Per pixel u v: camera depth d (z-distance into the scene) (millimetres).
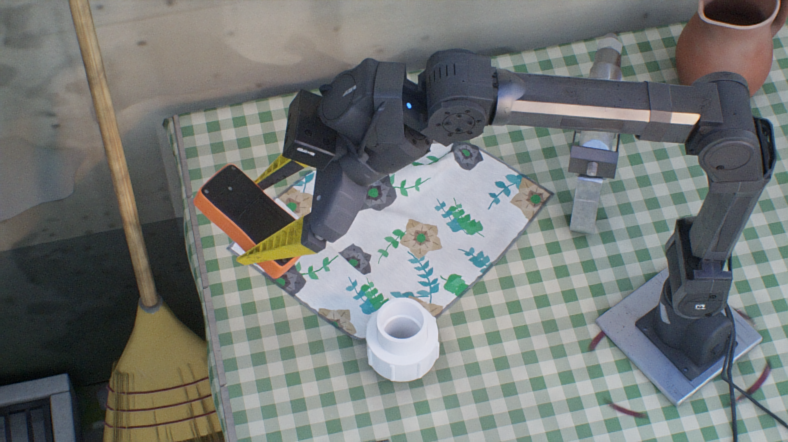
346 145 1520
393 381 1815
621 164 1989
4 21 1889
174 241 2362
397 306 1776
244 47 2030
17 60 1952
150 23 1951
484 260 1907
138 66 2013
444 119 1428
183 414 2330
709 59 1934
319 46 2062
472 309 1869
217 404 1817
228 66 2054
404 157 1486
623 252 1913
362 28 2052
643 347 1824
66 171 2160
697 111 1462
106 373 2645
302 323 1861
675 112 1458
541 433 1775
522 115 1444
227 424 1787
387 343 1748
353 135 1457
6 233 2249
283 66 2079
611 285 1886
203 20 1969
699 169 1983
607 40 1938
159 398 2292
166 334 2203
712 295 1693
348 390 1809
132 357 2230
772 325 1852
